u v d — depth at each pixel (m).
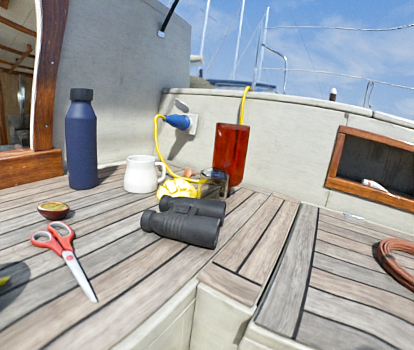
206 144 0.809
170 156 0.918
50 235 0.273
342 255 0.343
